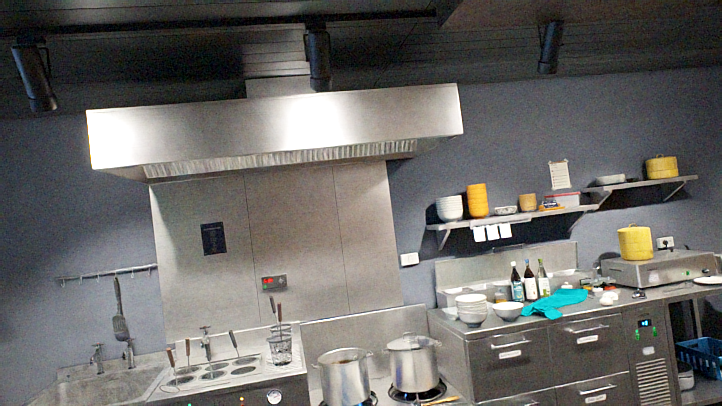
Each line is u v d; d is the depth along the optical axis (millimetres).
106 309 2884
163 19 1784
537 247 3329
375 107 2332
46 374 2805
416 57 2624
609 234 3538
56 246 2853
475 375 2555
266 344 3020
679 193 3669
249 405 2341
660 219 3625
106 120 2104
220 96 2907
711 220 3708
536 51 2791
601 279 3141
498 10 1853
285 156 2996
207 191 3028
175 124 2156
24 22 1674
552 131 3499
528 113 3472
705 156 3731
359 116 2315
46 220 2851
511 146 3432
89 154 2914
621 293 3025
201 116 2179
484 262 3281
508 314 2651
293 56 2361
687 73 3743
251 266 3052
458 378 2742
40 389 2795
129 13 1704
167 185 2986
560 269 3414
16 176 2834
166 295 2949
